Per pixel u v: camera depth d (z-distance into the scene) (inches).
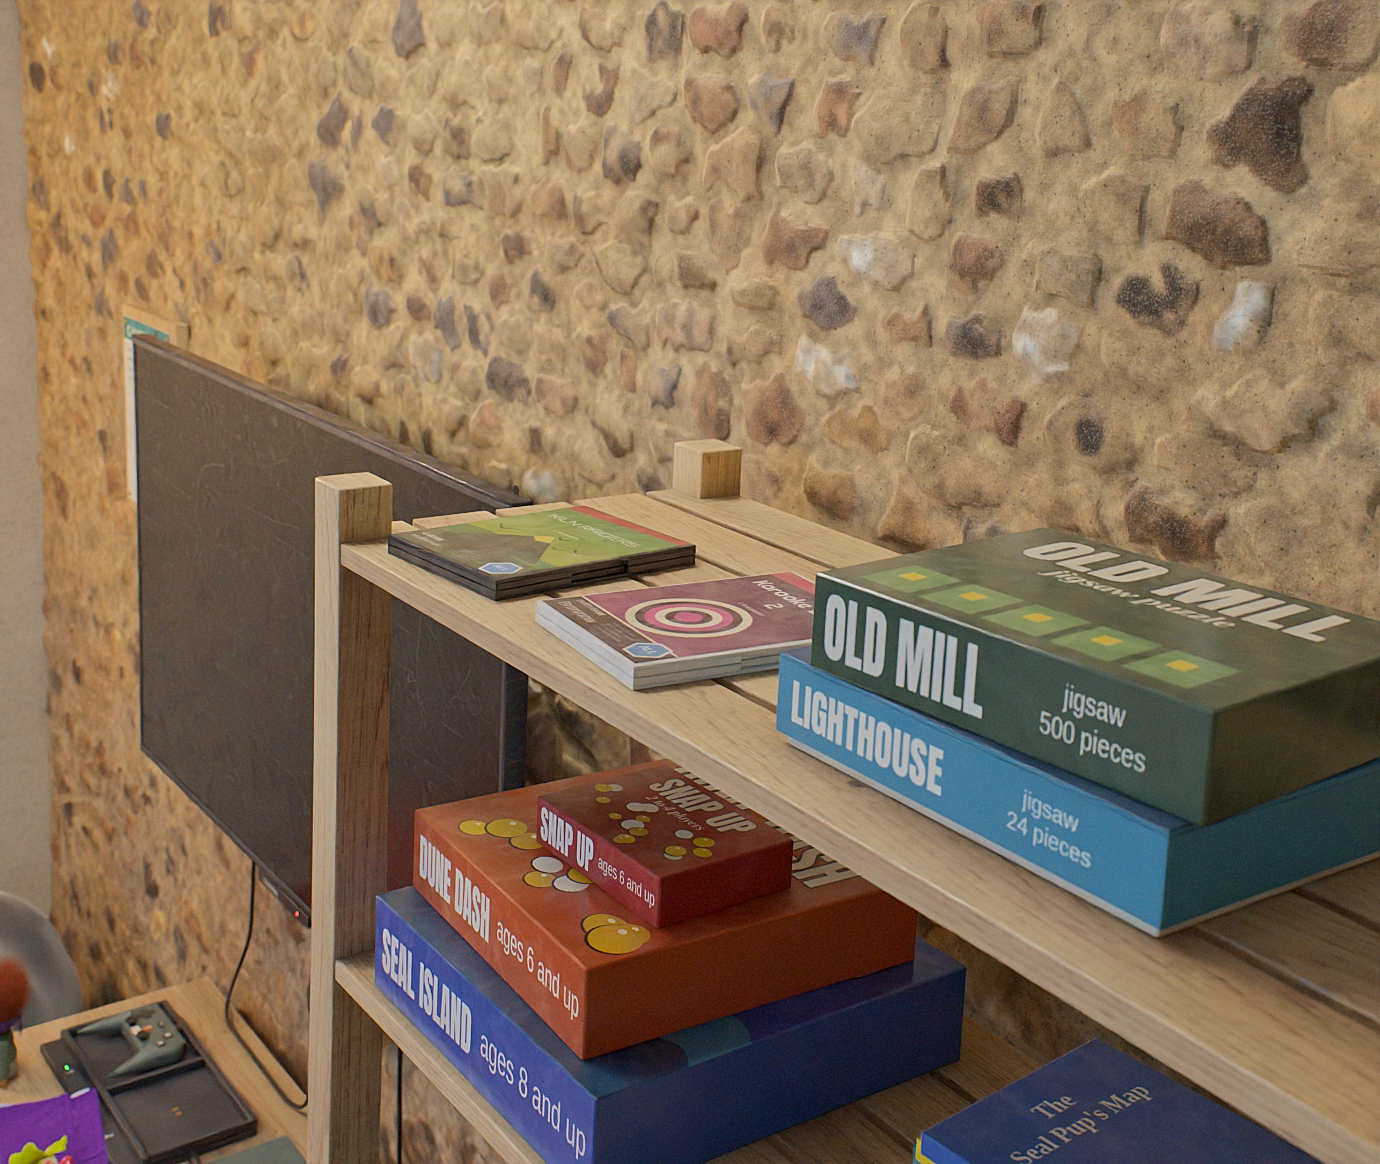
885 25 52.12
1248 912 29.51
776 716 37.15
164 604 92.90
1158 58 44.20
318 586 50.16
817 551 50.48
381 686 50.51
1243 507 43.05
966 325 49.94
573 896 44.87
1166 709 28.12
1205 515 43.90
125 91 107.12
